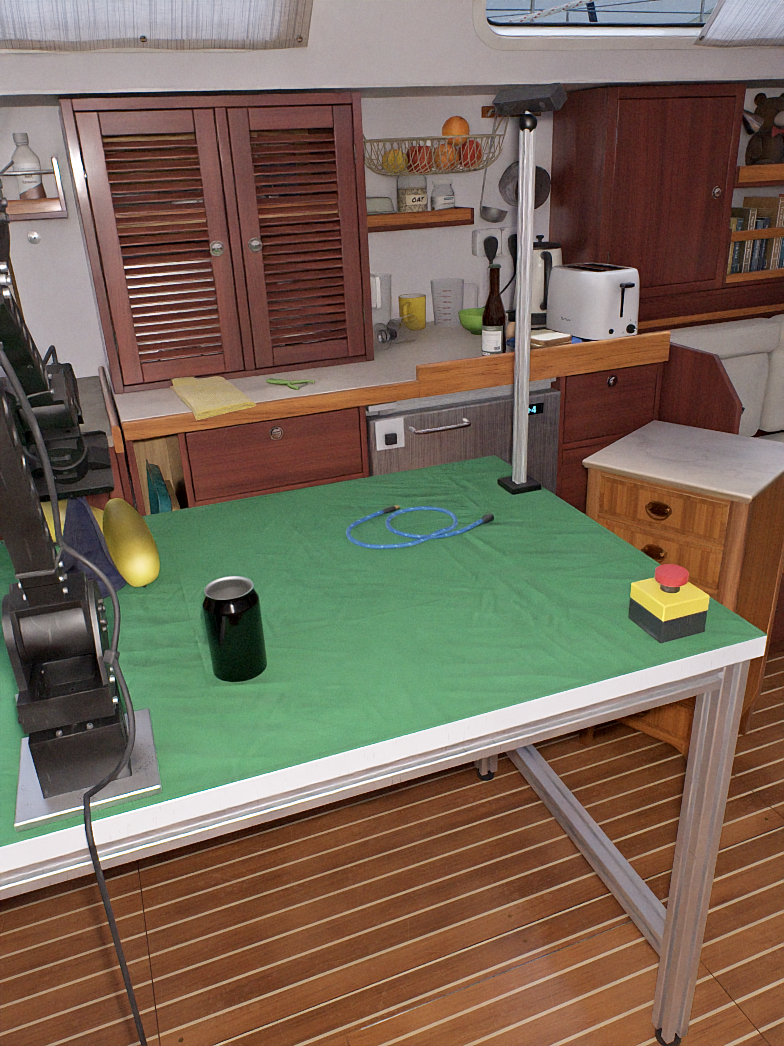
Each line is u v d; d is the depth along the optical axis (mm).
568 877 1659
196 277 1820
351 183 1863
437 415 1898
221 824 836
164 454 2090
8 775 833
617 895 1388
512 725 912
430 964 1495
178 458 1799
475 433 1954
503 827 1790
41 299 2096
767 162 2489
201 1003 1445
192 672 988
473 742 915
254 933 1572
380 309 2434
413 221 2228
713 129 2294
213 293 1850
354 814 1846
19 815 766
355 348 2016
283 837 1792
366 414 1885
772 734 2029
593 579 1156
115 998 1461
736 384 2553
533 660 979
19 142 1866
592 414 2074
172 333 1855
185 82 1726
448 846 1748
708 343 2438
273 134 1982
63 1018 1431
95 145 1653
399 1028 1387
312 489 1522
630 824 1781
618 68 2048
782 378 2624
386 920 1585
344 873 1694
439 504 1429
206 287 1834
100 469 1109
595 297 2039
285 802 859
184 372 1888
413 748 874
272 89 1801
